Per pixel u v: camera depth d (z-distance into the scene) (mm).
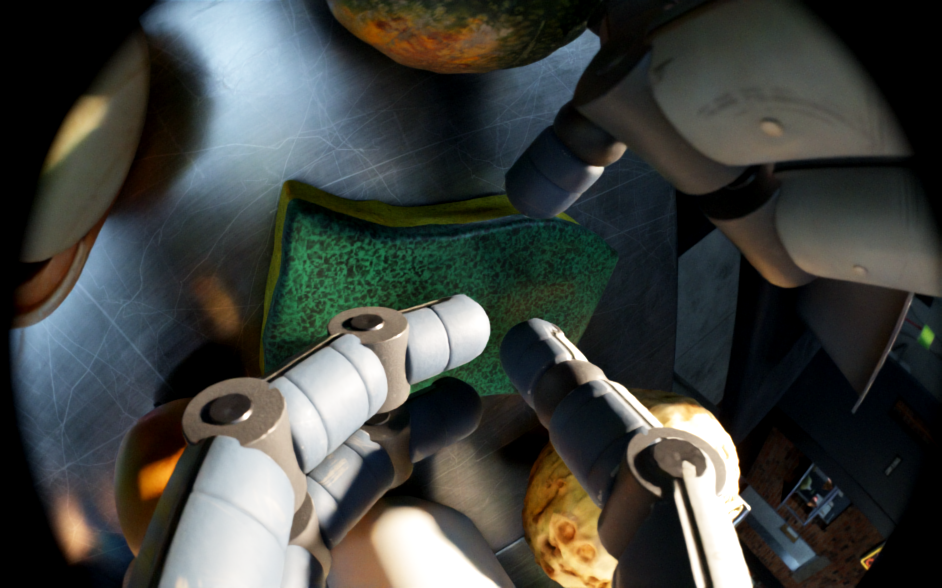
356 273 102
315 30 82
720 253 1883
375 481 83
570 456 82
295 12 76
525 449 230
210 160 88
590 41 117
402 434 91
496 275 122
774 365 443
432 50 70
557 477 183
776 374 472
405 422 93
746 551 2167
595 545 160
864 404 1904
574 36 77
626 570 54
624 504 66
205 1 61
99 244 80
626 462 67
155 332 103
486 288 122
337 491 75
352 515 77
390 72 99
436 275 113
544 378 96
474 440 204
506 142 128
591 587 171
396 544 157
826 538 3868
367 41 73
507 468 233
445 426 101
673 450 68
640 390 211
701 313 2086
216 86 78
